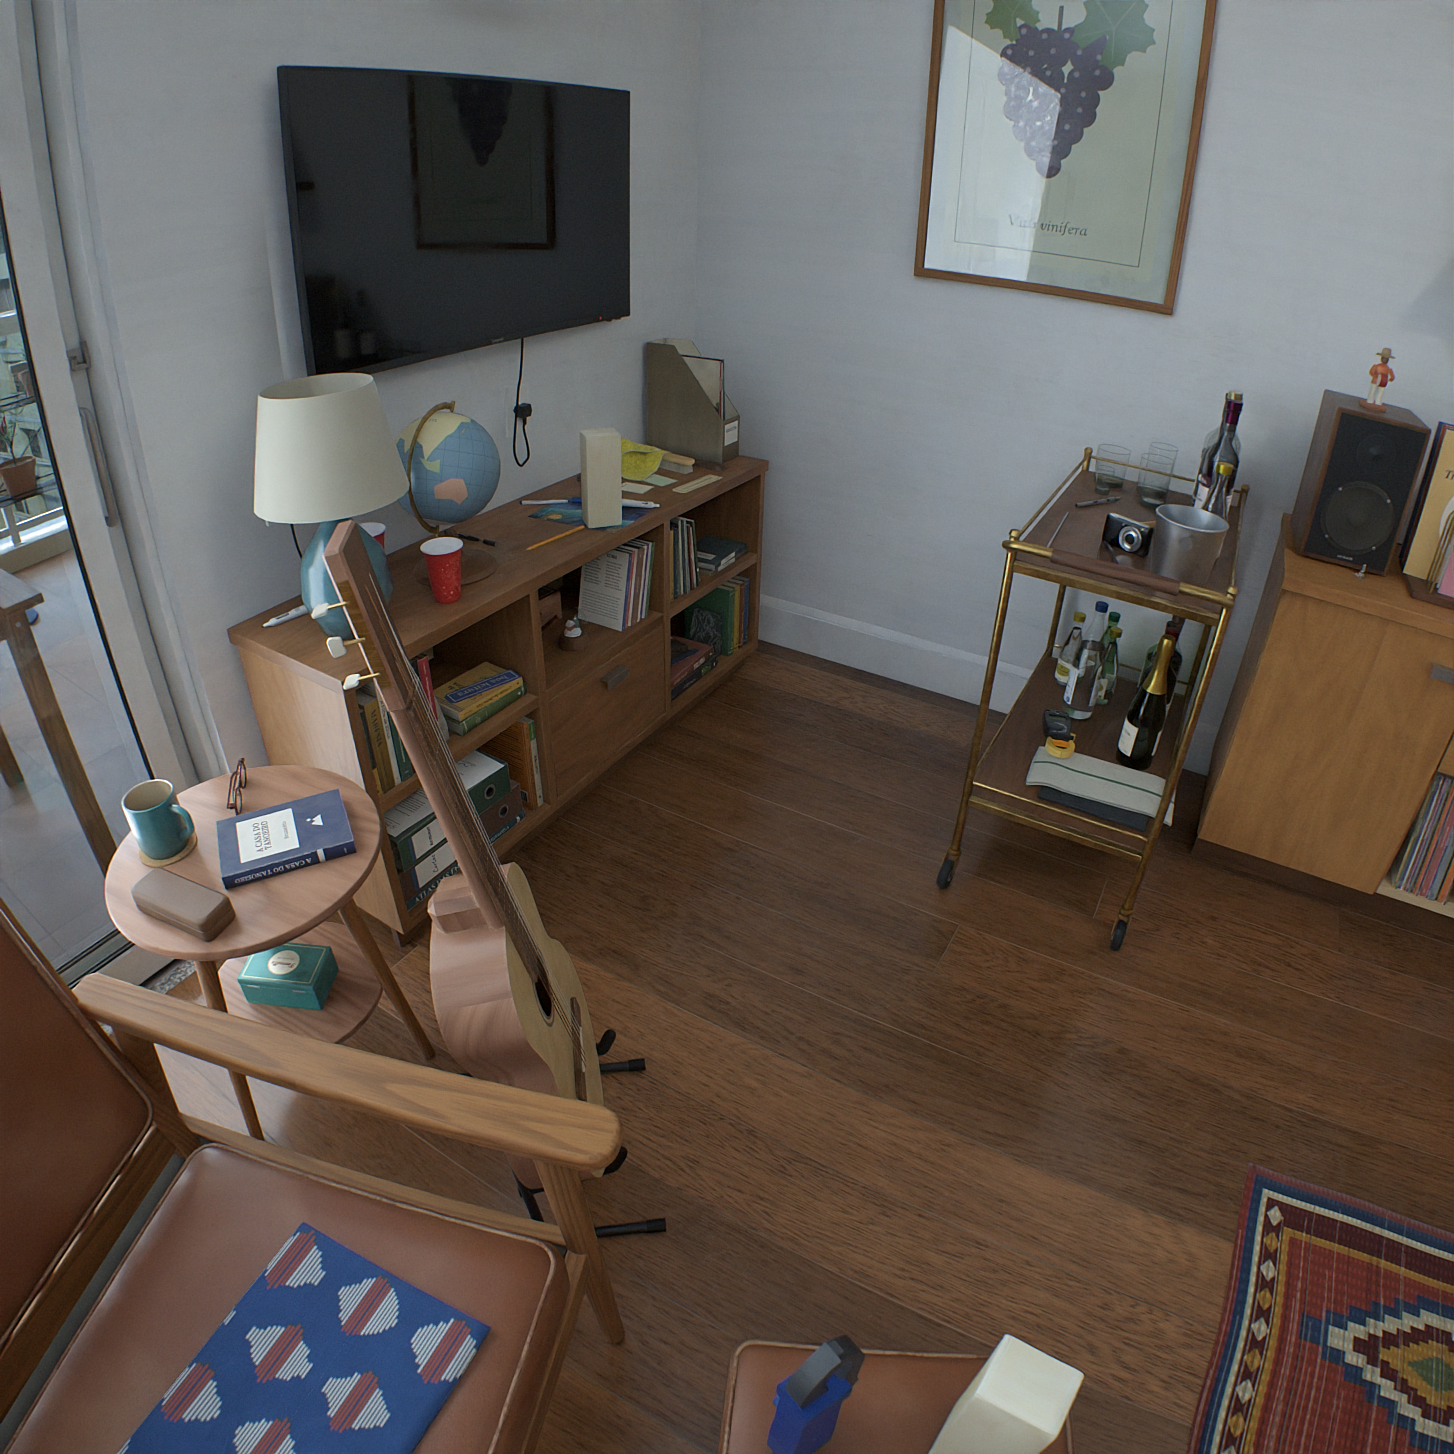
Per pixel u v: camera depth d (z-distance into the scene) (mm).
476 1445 696
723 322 2557
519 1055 1057
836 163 2176
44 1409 640
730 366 2613
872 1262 1265
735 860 2073
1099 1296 1201
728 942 1853
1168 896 1987
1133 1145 1434
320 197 1367
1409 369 1719
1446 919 1821
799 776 2358
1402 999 1687
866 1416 785
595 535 1970
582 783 2157
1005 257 2078
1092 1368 1104
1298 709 1759
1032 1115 1497
